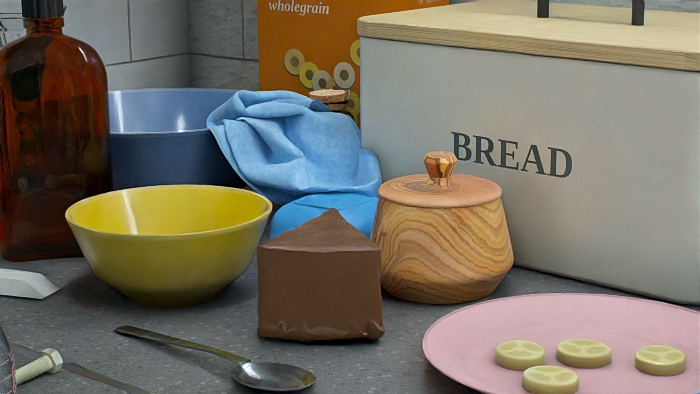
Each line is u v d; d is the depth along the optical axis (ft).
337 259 2.845
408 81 3.573
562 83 3.240
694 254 3.093
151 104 4.392
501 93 3.370
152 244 3.012
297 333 2.894
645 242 3.163
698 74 2.995
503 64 3.349
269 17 4.553
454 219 3.103
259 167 3.702
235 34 5.109
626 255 3.206
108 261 3.082
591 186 3.237
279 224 3.494
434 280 3.108
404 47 3.560
